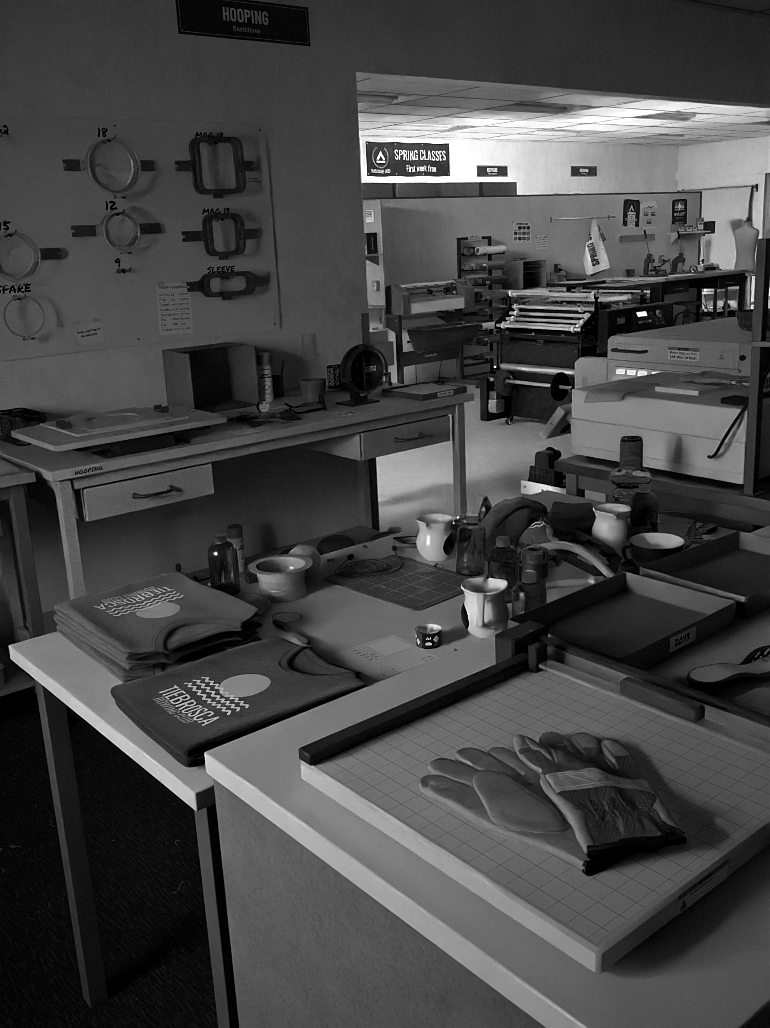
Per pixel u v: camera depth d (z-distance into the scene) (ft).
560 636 5.311
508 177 46.734
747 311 16.363
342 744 3.998
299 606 6.685
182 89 12.634
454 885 3.347
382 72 14.550
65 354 12.275
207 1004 6.867
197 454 11.039
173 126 12.604
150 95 12.381
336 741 3.991
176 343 13.208
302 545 7.217
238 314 13.686
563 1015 2.790
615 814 3.334
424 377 34.367
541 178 48.149
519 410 26.107
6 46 11.214
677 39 18.699
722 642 5.163
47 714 6.277
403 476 21.523
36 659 6.024
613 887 3.114
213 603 6.280
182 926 7.664
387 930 3.491
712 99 19.715
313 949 3.958
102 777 9.875
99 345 12.492
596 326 23.943
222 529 14.184
